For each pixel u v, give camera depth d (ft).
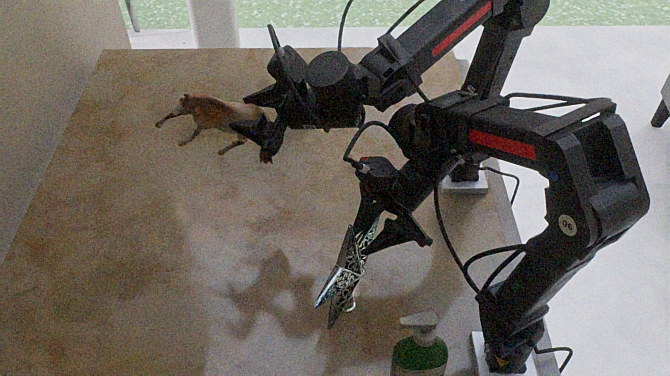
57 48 4.408
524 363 2.762
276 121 2.816
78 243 3.451
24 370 2.896
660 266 6.734
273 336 3.020
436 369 2.661
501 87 3.213
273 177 3.820
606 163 1.966
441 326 3.053
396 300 3.165
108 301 3.172
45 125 4.213
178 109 2.698
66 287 3.237
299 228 3.520
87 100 4.400
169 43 7.664
